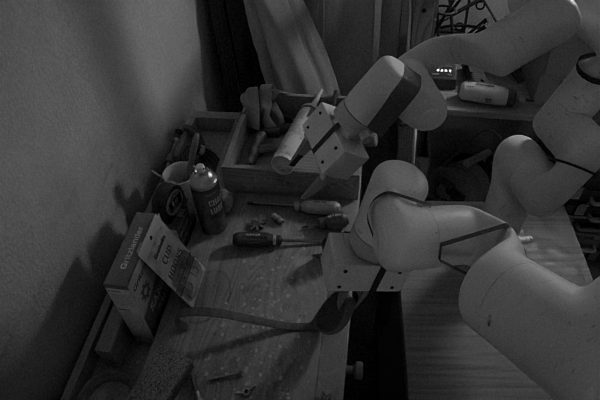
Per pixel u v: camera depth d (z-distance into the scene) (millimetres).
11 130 674
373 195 609
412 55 832
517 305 377
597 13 737
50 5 730
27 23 680
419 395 898
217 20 1424
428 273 1093
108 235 977
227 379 793
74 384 796
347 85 1806
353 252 701
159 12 1132
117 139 992
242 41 1501
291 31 1379
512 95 1174
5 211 673
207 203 941
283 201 1072
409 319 1015
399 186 592
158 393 750
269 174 1049
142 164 1112
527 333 359
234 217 1047
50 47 743
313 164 1140
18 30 664
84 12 828
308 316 869
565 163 802
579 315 333
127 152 1036
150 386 759
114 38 941
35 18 696
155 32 1121
